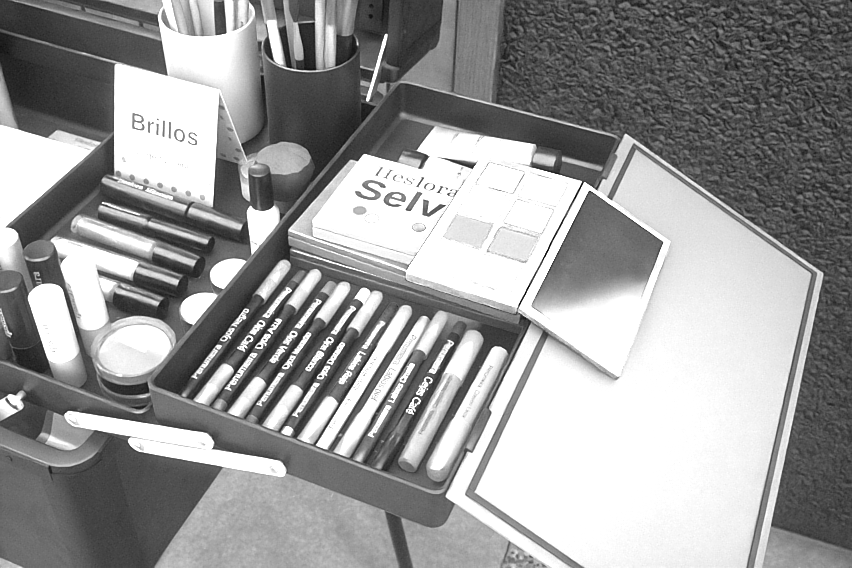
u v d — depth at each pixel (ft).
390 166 2.313
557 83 4.197
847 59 3.720
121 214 2.448
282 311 2.118
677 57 3.942
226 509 5.450
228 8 2.645
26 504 2.168
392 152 2.577
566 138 2.542
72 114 3.549
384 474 1.742
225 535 5.335
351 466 1.763
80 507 2.093
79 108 3.515
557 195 2.213
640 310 2.099
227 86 2.601
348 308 2.137
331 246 2.183
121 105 2.517
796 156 4.038
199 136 2.476
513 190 2.221
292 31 2.531
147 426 1.917
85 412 2.016
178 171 2.535
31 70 3.490
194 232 2.412
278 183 2.347
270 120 2.568
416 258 2.052
